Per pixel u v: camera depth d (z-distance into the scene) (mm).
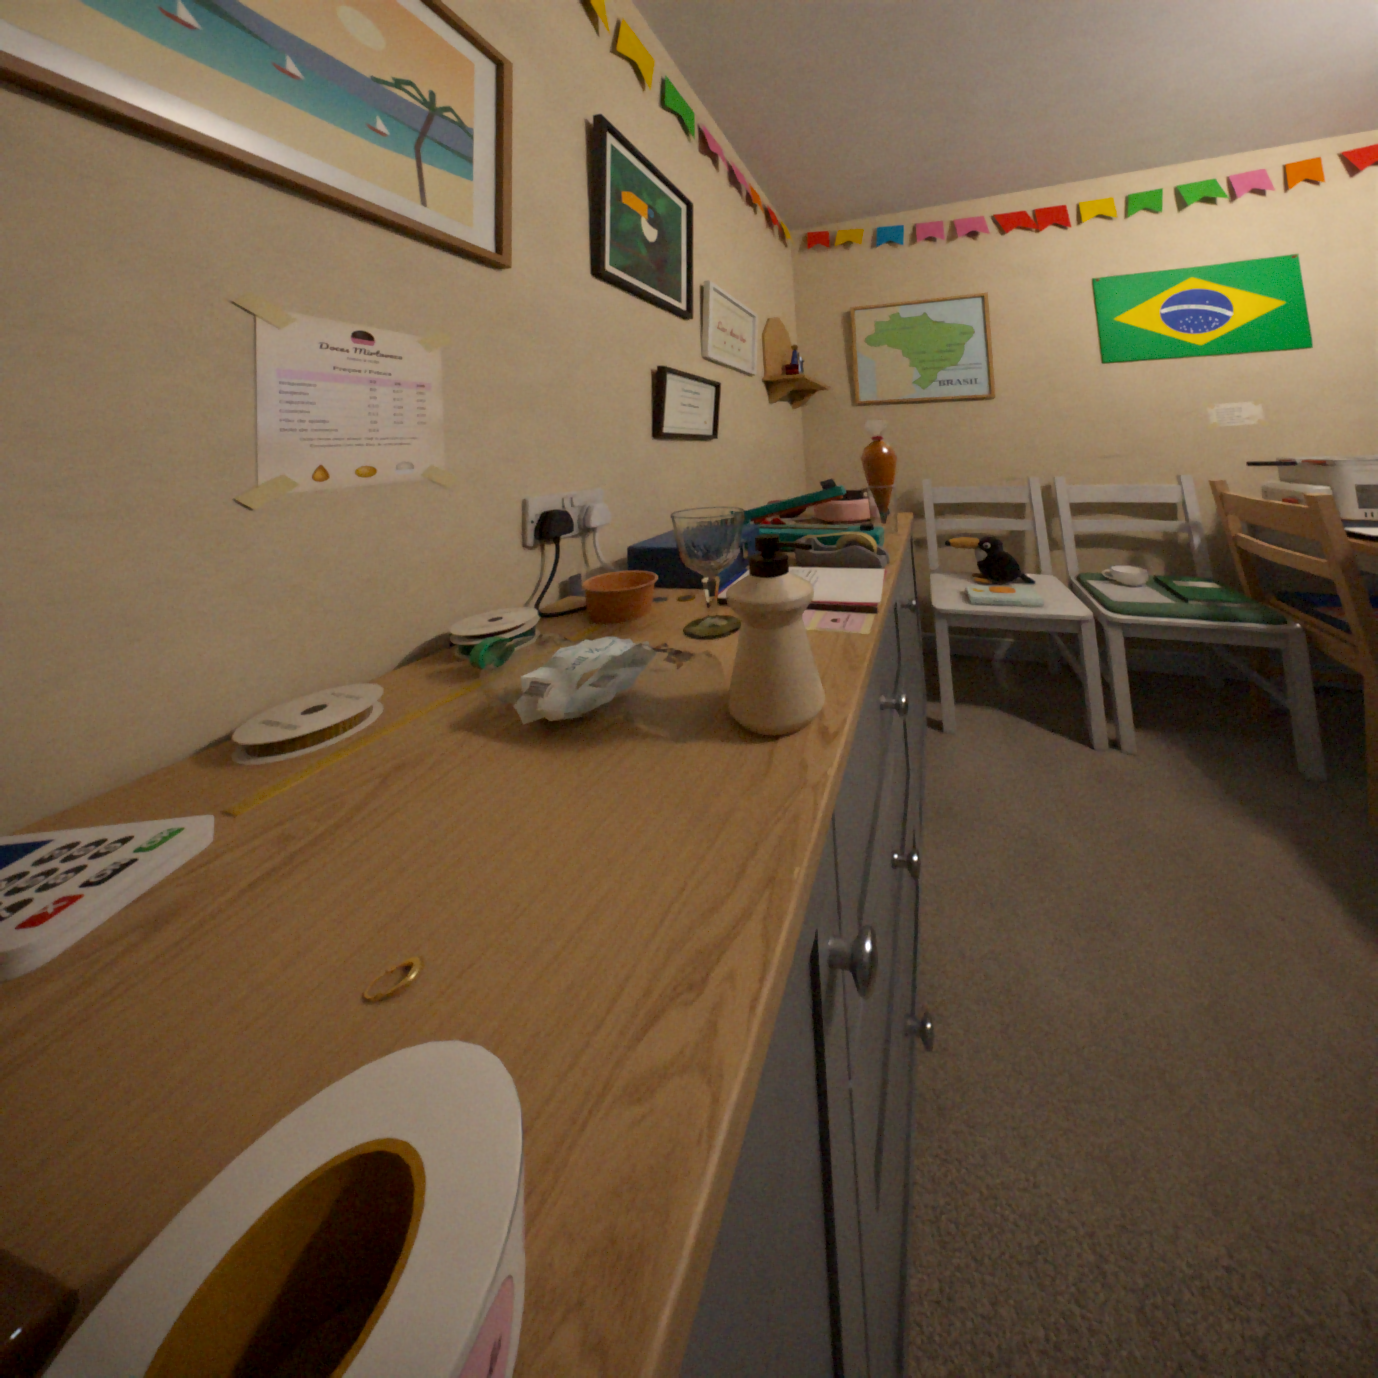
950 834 929
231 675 350
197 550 339
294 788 283
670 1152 131
